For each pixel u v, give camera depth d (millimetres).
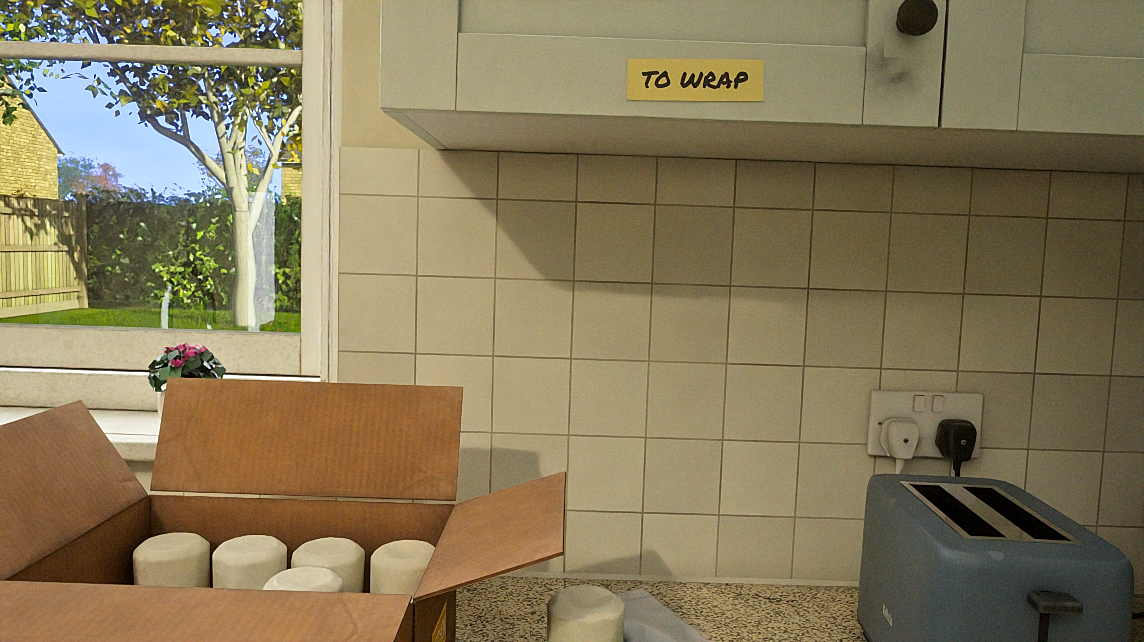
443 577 669
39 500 735
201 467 889
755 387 1079
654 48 735
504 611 991
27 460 751
